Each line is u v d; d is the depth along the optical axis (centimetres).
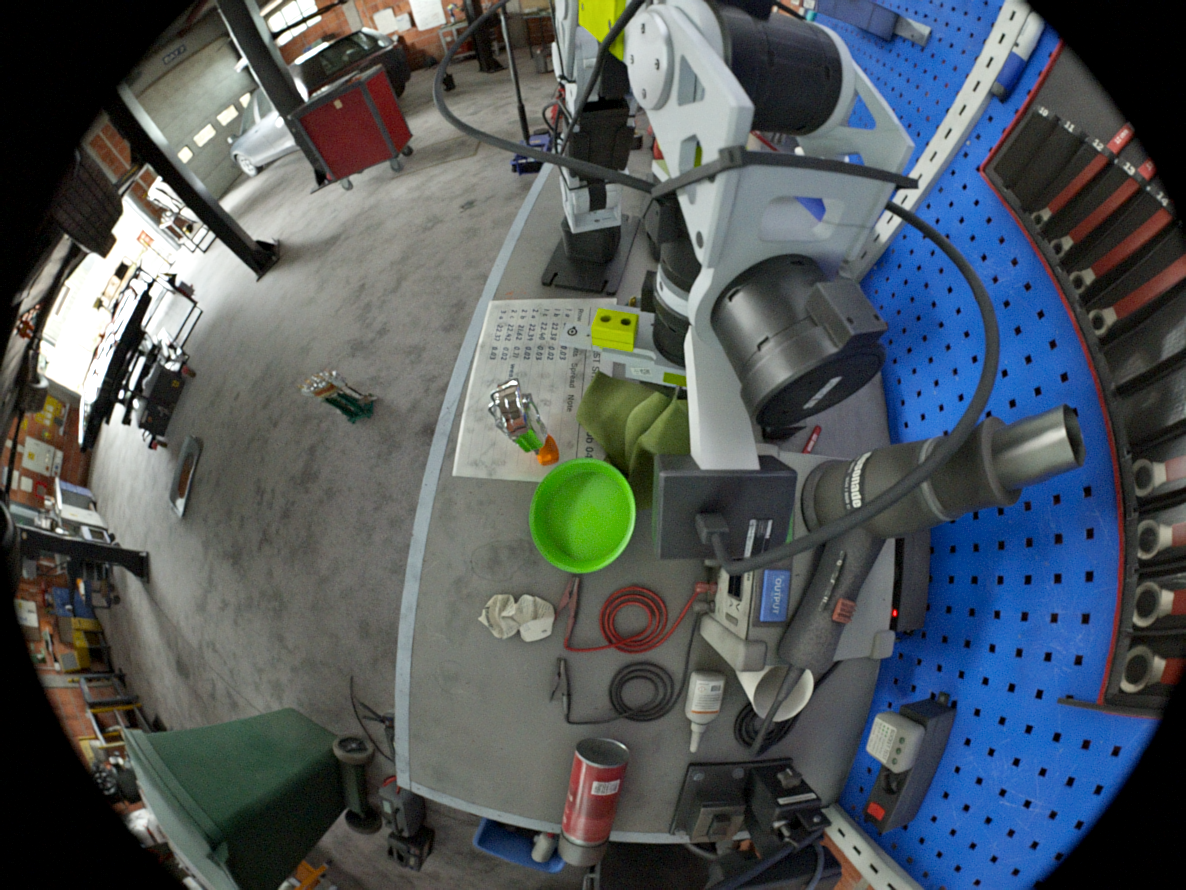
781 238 10.4
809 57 5.4
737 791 30.3
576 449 45.1
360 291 166.8
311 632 115.2
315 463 137.9
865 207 8.8
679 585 40.3
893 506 18.1
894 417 43.6
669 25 5.2
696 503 15.1
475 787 32.1
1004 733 11.5
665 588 40.2
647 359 24.9
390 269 170.3
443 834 87.2
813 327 9.9
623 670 37.1
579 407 45.1
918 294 36.7
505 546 41.9
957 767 16.1
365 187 205.8
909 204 33.4
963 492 12.9
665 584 40.4
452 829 88.8
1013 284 19.1
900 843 13.7
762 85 6.6
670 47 5.8
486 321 51.0
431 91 285.5
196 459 137.2
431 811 91.6
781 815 21.8
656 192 10.7
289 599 119.0
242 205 250.6
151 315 181.5
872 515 8.0
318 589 121.2
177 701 84.8
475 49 257.7
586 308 51.1
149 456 143.0
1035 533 16.9
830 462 28.9
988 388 5.8
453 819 91.0
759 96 7.0
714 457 15.3
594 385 46.3
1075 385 12.8
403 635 38.5
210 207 106.4
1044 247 12.6
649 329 24.6
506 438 45.7
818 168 6.5
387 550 126.9
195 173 207.9
